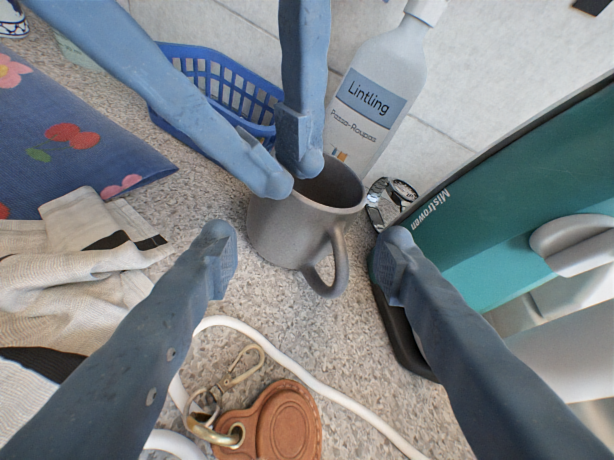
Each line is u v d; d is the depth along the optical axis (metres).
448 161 0.315
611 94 0.130
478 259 0.165
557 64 0.237
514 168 0.149
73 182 0.184
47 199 0.170
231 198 0.244
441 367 0.075
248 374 0.138
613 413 0.174
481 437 0.057
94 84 0.288
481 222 0.157
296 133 0.126
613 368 0.100
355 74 0.236
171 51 0.274
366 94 0.236
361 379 0.169
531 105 0.257
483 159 0.173
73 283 0.135
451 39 0.253
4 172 0.172
